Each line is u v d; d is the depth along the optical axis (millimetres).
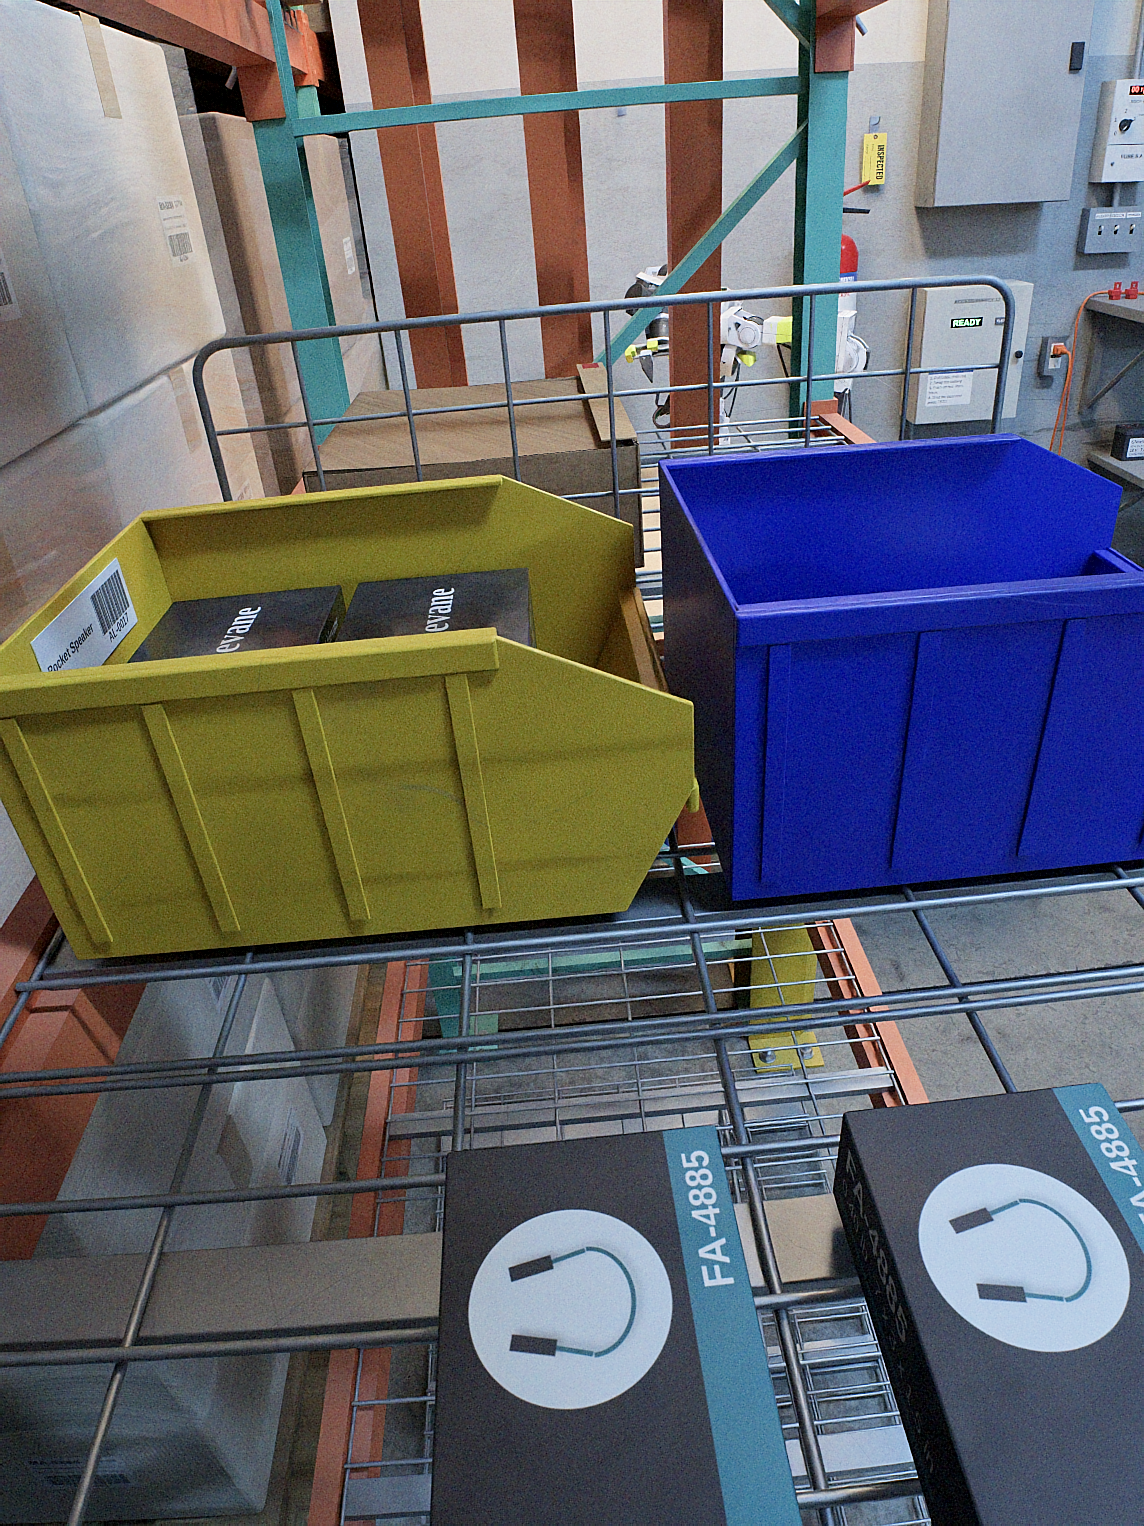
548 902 398
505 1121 1054
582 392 874
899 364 2745
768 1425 200
